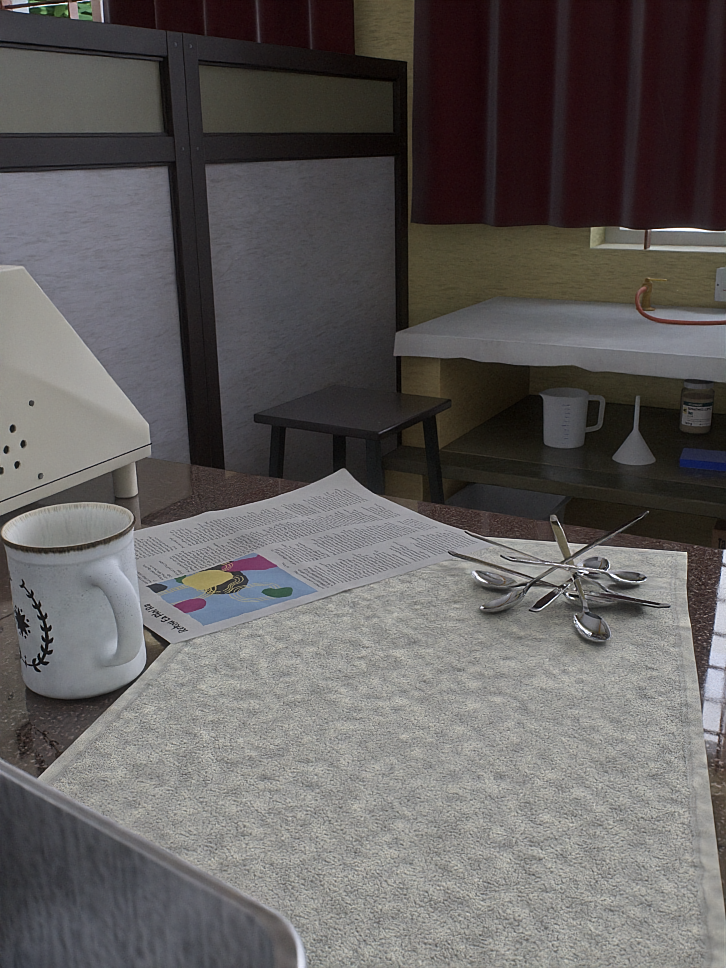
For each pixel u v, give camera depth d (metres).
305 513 0.884
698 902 0.421
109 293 2.068
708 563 0.767
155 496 0.937
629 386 3.037
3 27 1.735
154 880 0.241
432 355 2.541
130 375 2.157
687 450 2.523
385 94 2.951
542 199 2.949
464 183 3.022
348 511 0.888
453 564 0.763
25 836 0.273
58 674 0.582
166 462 1.038
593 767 0.513
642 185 2.716
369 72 2.818
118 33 1.970
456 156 2.992
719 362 2.211
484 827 0.470
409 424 2.284
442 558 0.773
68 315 1.978
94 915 0.262
